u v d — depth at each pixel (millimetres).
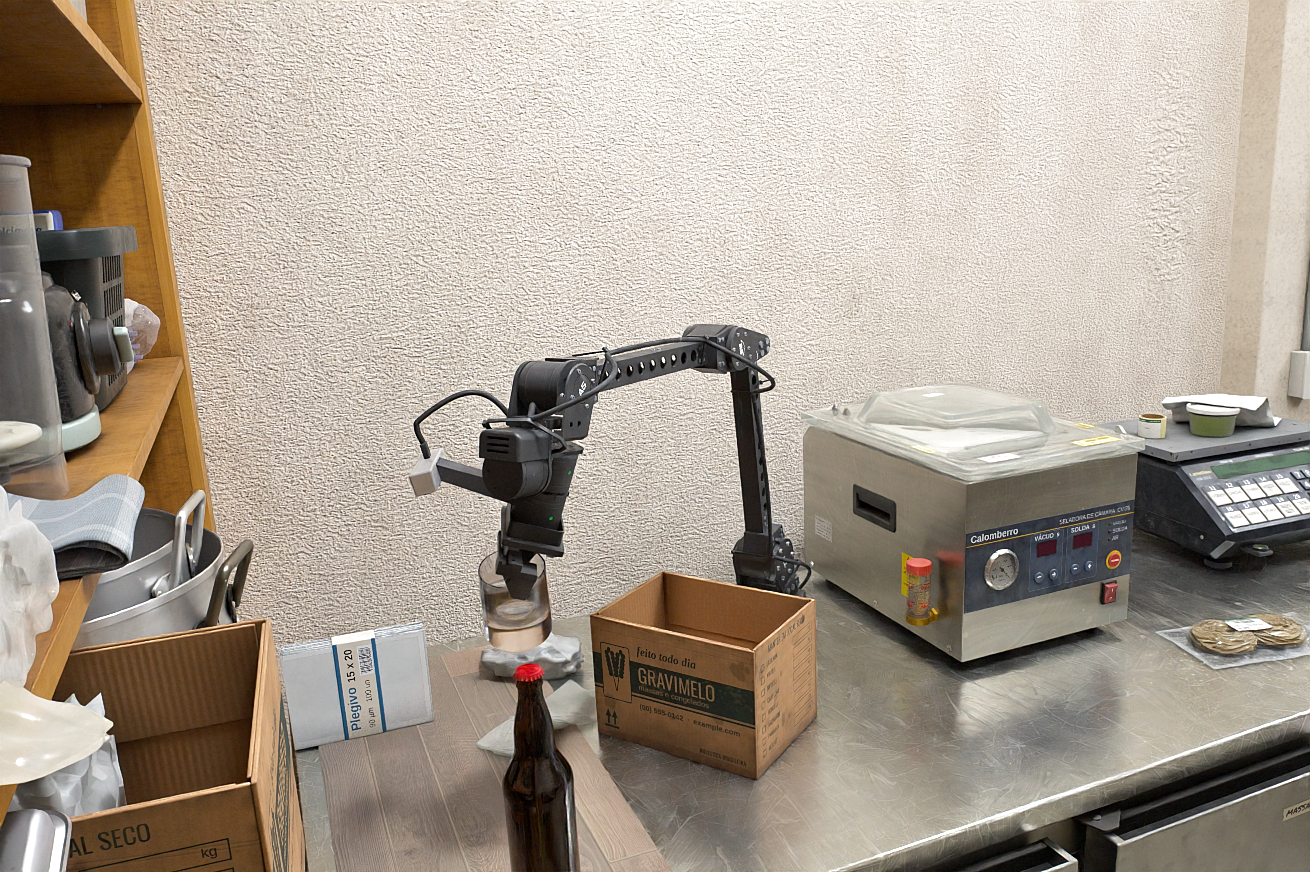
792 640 1368
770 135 1933
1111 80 2215
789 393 2063
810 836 1194
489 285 1787
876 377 2136
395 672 1465
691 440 1999
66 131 1417
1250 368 2448
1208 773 1380
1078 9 2144
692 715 1348
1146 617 1735
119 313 1202
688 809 1259
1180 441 2037
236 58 1565
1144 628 1693
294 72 1600
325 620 1795
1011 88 2120
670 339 1271
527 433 1059
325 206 1658
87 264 1034
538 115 1759
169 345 1523
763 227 1966
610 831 1219
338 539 1775
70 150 1423
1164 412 2479
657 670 1364
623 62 1797
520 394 1117
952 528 1543
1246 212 2402
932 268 2134
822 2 1919
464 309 1778
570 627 1816
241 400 1669
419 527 1826
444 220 1735
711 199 1913
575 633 1790
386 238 1705
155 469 1550
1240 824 1320
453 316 1774
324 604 1789
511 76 1729
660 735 1387
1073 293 2294
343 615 1805
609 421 1925
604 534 1969
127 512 658
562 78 1762
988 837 1211
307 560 1762
